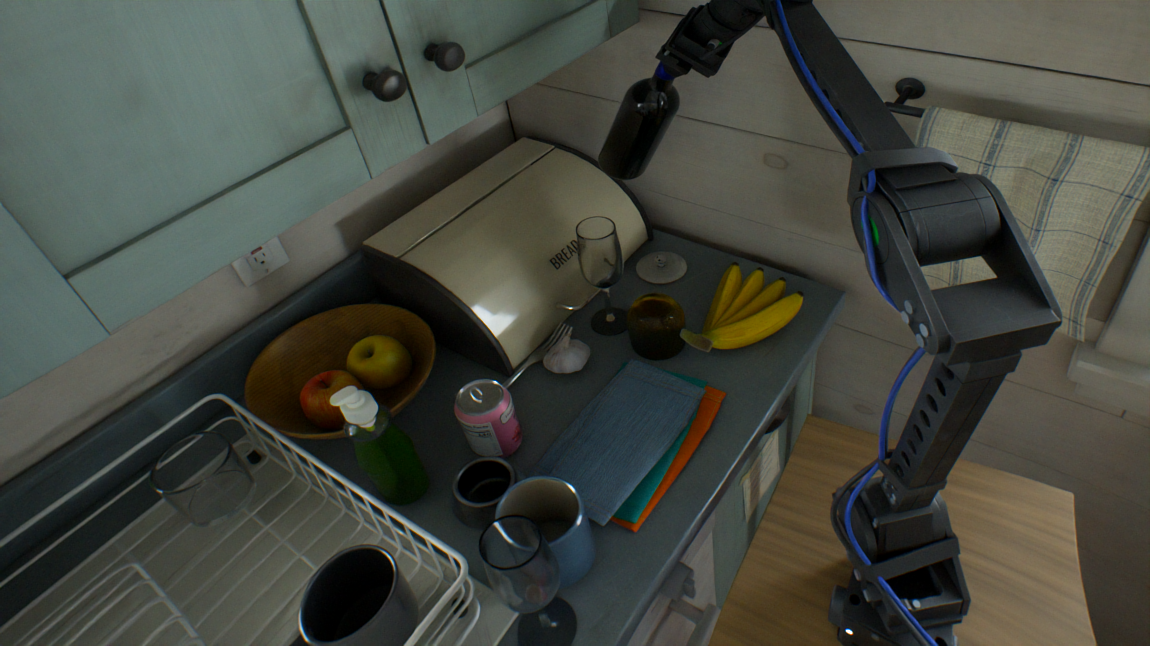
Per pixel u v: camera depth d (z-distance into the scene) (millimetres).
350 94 665
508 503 749
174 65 537
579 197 1166
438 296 987
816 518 815
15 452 822
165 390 912
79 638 772
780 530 805
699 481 856
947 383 493
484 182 1164
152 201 549
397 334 1043
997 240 486
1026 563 757
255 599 744
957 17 822
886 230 481
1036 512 800
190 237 574
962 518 800
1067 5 753
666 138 1176
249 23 578
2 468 820
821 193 1068
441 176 1261
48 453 847
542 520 809
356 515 811
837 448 895
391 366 953
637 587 748
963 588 649
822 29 656
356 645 634
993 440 1163
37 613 799
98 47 490
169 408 922
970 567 755
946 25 834
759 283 1085
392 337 1045
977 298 460
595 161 1224
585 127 1267
